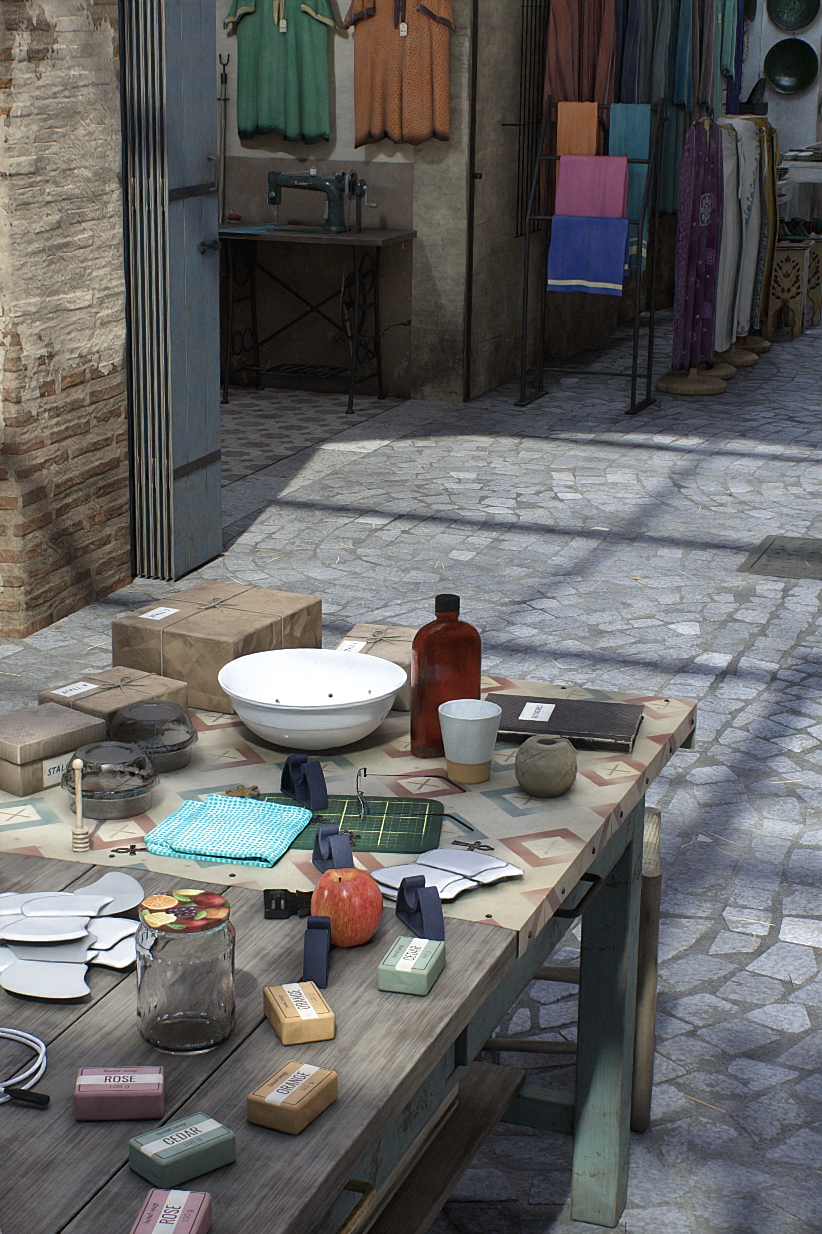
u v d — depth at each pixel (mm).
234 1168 1828
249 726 2825
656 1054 3710
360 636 3092
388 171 9576
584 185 9487
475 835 2564
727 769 5101
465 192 9488
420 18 9240
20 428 5927
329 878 2257
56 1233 1732
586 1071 3124
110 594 6533
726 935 4193
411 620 6298
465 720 2693
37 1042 2033
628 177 9542
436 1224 3187
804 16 14589
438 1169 2947
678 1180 3317
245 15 9518
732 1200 3260
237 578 6727
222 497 7823
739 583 6757
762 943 4163
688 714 3019
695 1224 3198
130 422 6574
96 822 2588
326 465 8387
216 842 2499
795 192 14938
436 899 2275
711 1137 3441
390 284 9709
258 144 9755
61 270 6044
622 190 9433
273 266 9883
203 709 3000
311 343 9916
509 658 5952
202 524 6813
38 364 5967
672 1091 3584
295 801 2656
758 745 5272
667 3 10946
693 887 4416
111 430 6430
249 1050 2034
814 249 12098
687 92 11639
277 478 8145
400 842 2531
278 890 2372
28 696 5566
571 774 2681
